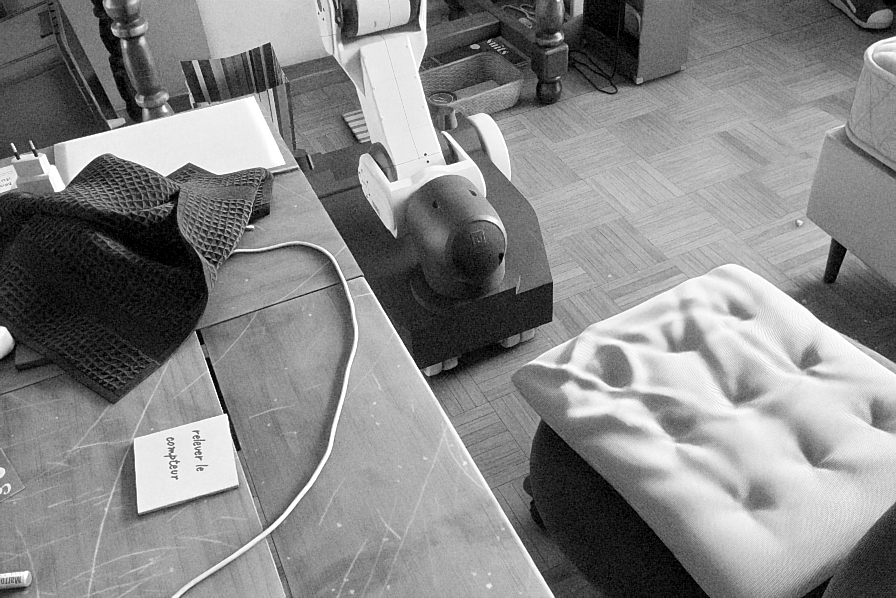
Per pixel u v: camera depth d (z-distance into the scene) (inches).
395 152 68.34
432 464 27.43
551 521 39.17
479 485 26.74
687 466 37.38
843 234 68.20
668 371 41.11
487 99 96.21
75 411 30.03
